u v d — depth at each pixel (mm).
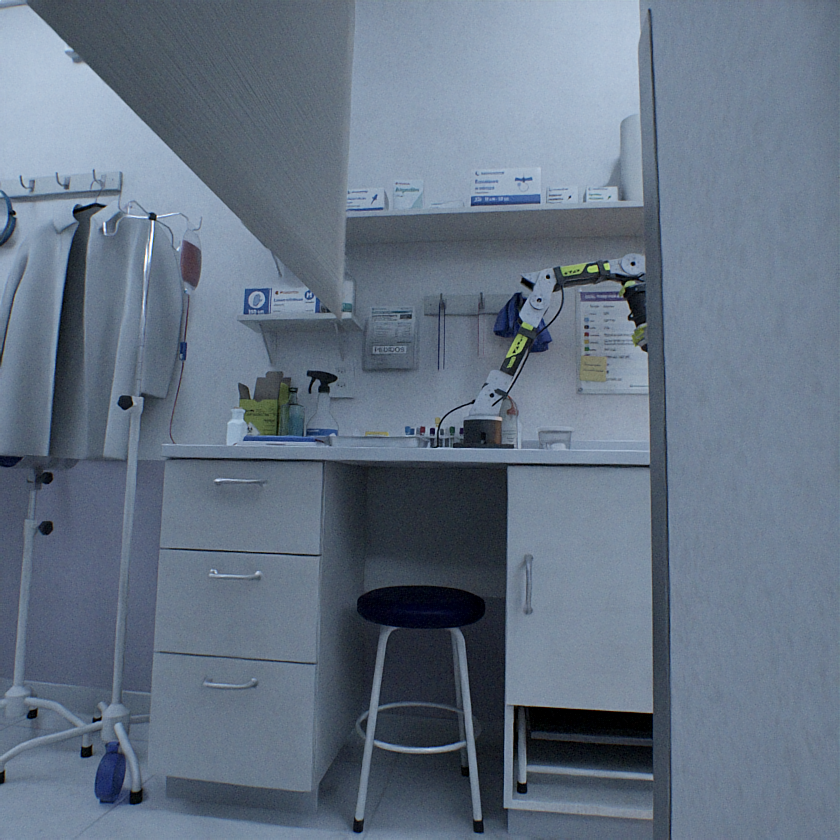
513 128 1933
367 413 1888
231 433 1682
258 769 1332
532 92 1939
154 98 87
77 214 2091
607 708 1248
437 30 2012
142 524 1948
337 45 182
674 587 273
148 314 1919
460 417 1847
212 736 1355
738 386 199
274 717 1341
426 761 1662
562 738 1314
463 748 1579
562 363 1823
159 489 1954
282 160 138
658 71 303
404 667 1782
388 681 1783
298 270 150
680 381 267
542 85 1937
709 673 224
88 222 2090
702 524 235
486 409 1444
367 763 1333
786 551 163
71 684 1918
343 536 1568
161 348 1969
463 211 1713
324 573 1404
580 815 1294
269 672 1354
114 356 1993
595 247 1851
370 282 1938
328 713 1437
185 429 1966
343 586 1569
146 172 2102
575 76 1926
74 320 2056
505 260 1885
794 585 158
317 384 1922
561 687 1266
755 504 184
